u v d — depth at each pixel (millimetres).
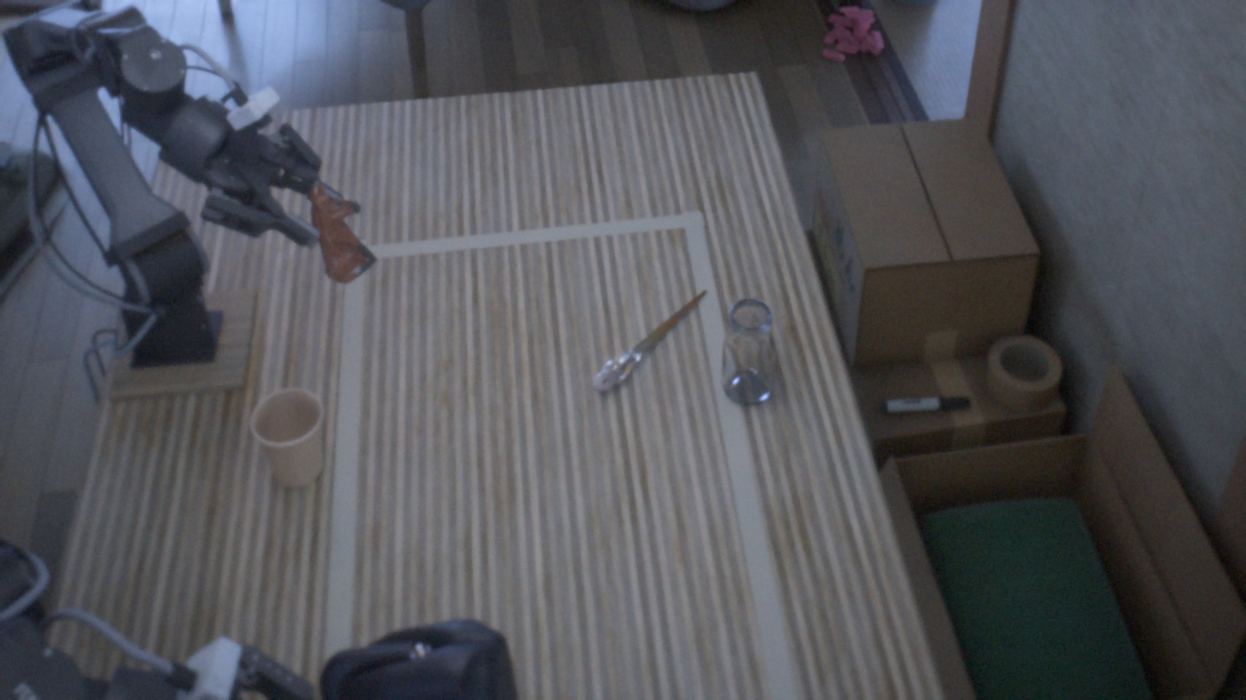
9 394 2612
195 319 1659
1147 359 1999
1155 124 1907
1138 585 1979
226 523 1513
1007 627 1936
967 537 2052
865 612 1431
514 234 1861
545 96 2092
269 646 1401
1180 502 1849
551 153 1991
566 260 1824
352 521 1514
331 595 1445
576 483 1553
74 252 2903
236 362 1675
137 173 1644
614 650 1398
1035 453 2115
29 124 3228
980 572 2007
